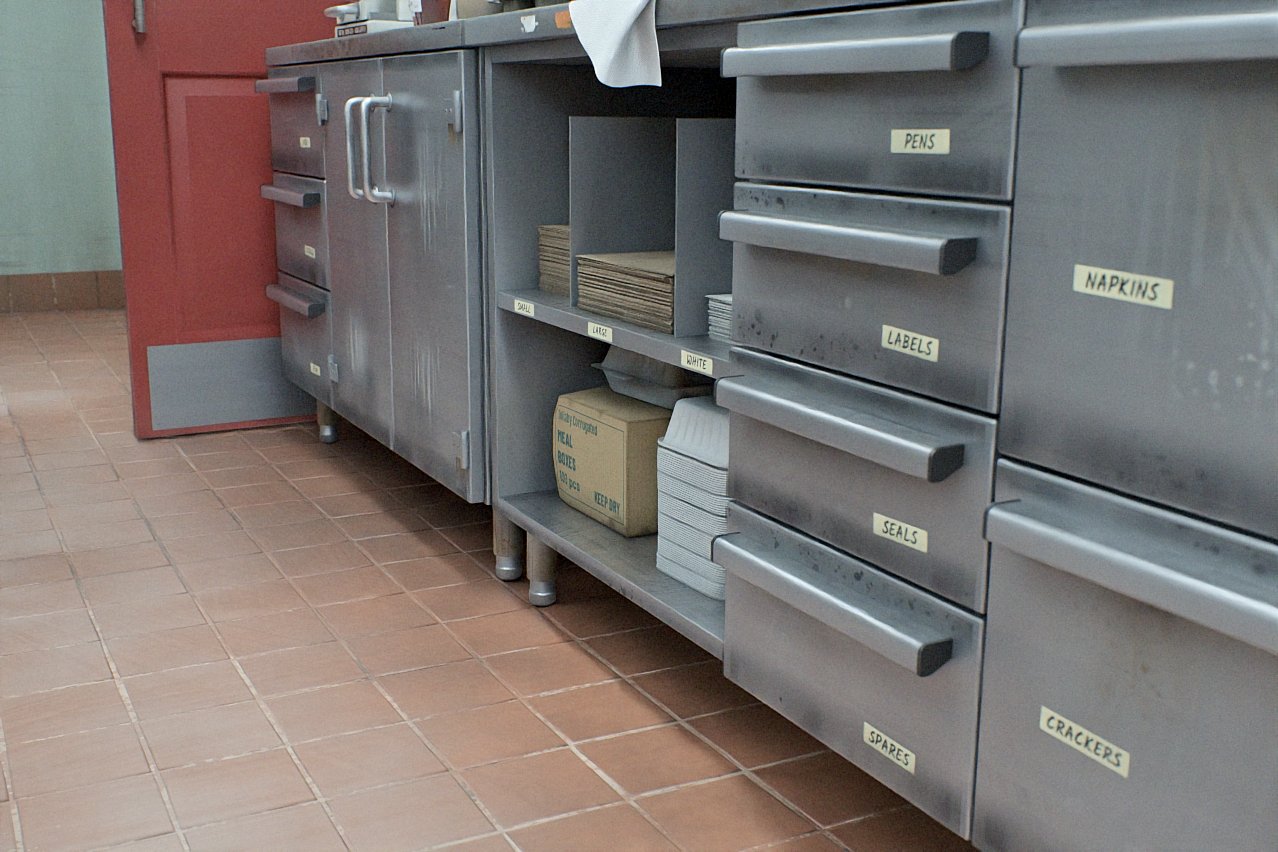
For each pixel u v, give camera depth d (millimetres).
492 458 2192
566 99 2108
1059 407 1050
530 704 1851
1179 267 940
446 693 1881
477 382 2184
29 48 5145
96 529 2602
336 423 3273
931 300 1169
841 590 1307
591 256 1893
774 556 1405
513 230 2111
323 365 2932
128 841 1499
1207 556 943
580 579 2345
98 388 3908
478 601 2233
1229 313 907
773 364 1390
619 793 1613
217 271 3296
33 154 5222
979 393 1125
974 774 1189
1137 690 1009
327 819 1547
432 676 1937
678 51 1599
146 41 3116
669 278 1699
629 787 1624
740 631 1504
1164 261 951
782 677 1437
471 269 2142
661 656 2014
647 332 1730
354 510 2735
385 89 2393
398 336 2460
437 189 2209
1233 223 898
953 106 1124
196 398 3325
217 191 3260
